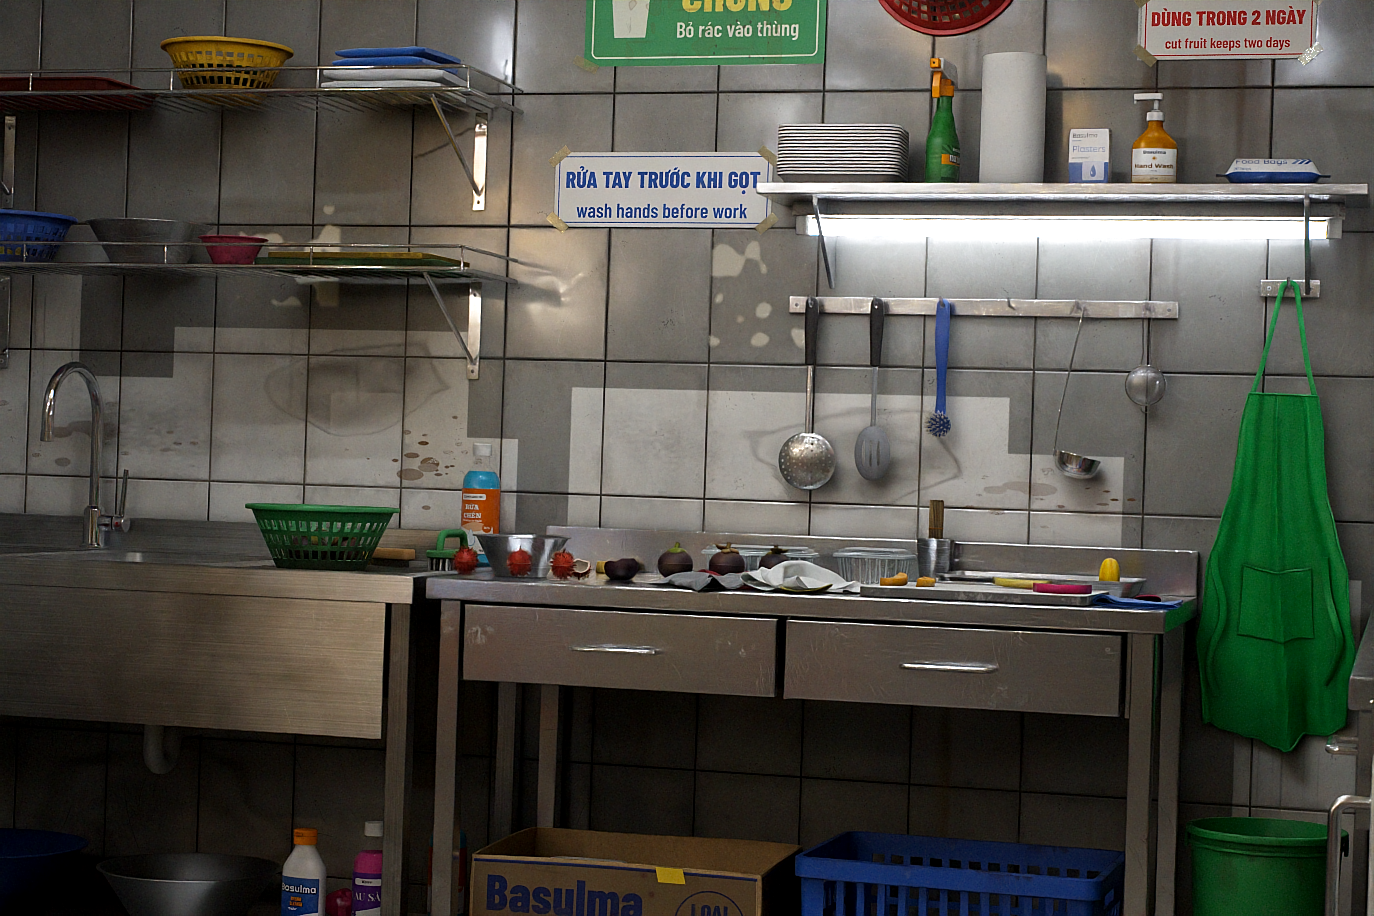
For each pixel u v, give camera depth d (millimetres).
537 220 4824
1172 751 4425
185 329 5017
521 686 4784
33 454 5103
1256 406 4416
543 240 4820
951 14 4572
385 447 4900
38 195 5109
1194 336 4492
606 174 4785
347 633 4249
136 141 5052
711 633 4089
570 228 4806
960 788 4591
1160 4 4513
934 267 4618
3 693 4420
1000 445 4581
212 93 4687
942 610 3979
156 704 4342
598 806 4774
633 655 4123
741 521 4708
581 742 4785
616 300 4780
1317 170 4326
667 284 4753
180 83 5028
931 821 4604
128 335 5051
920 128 4629
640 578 4464
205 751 4992
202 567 4316
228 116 5000
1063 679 3937
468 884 4841
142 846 5025
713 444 4725
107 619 4369
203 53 4737
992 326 4588
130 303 5051
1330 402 4428
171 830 5009
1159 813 4430
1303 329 4405
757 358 4705
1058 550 4532
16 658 4415
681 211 4744
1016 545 4553
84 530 4990
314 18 4953
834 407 4664
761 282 4705
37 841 4906
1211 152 4489
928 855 4444
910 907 4612
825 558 4646
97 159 5075
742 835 4698
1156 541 4504
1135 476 4516
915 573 4601
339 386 4928
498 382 4840
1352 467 4416
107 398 5061
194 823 4996
